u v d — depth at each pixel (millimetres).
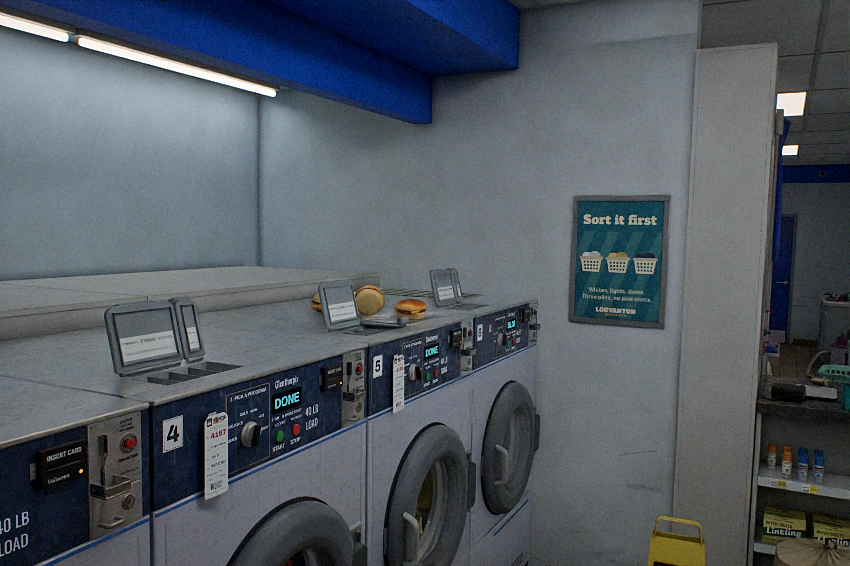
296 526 1648
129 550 1284
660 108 3177
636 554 3375
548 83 3398
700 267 3123
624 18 3218
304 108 4048
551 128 3408
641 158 3230
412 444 2265
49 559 1143
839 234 10963
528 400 3144
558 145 3399
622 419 3357
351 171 3937
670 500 3285
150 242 3537
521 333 3174
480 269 3630
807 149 9015
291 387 1687
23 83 2908
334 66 2887
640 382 3307
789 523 3073
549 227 3449
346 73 2967
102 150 3260
